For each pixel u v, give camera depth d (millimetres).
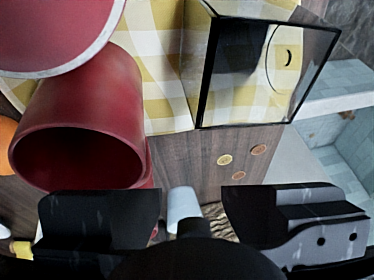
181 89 211
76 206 72
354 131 1537
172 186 362
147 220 113
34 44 68
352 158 1602
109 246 71
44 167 140
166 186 358
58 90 109
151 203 121
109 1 62
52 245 69
